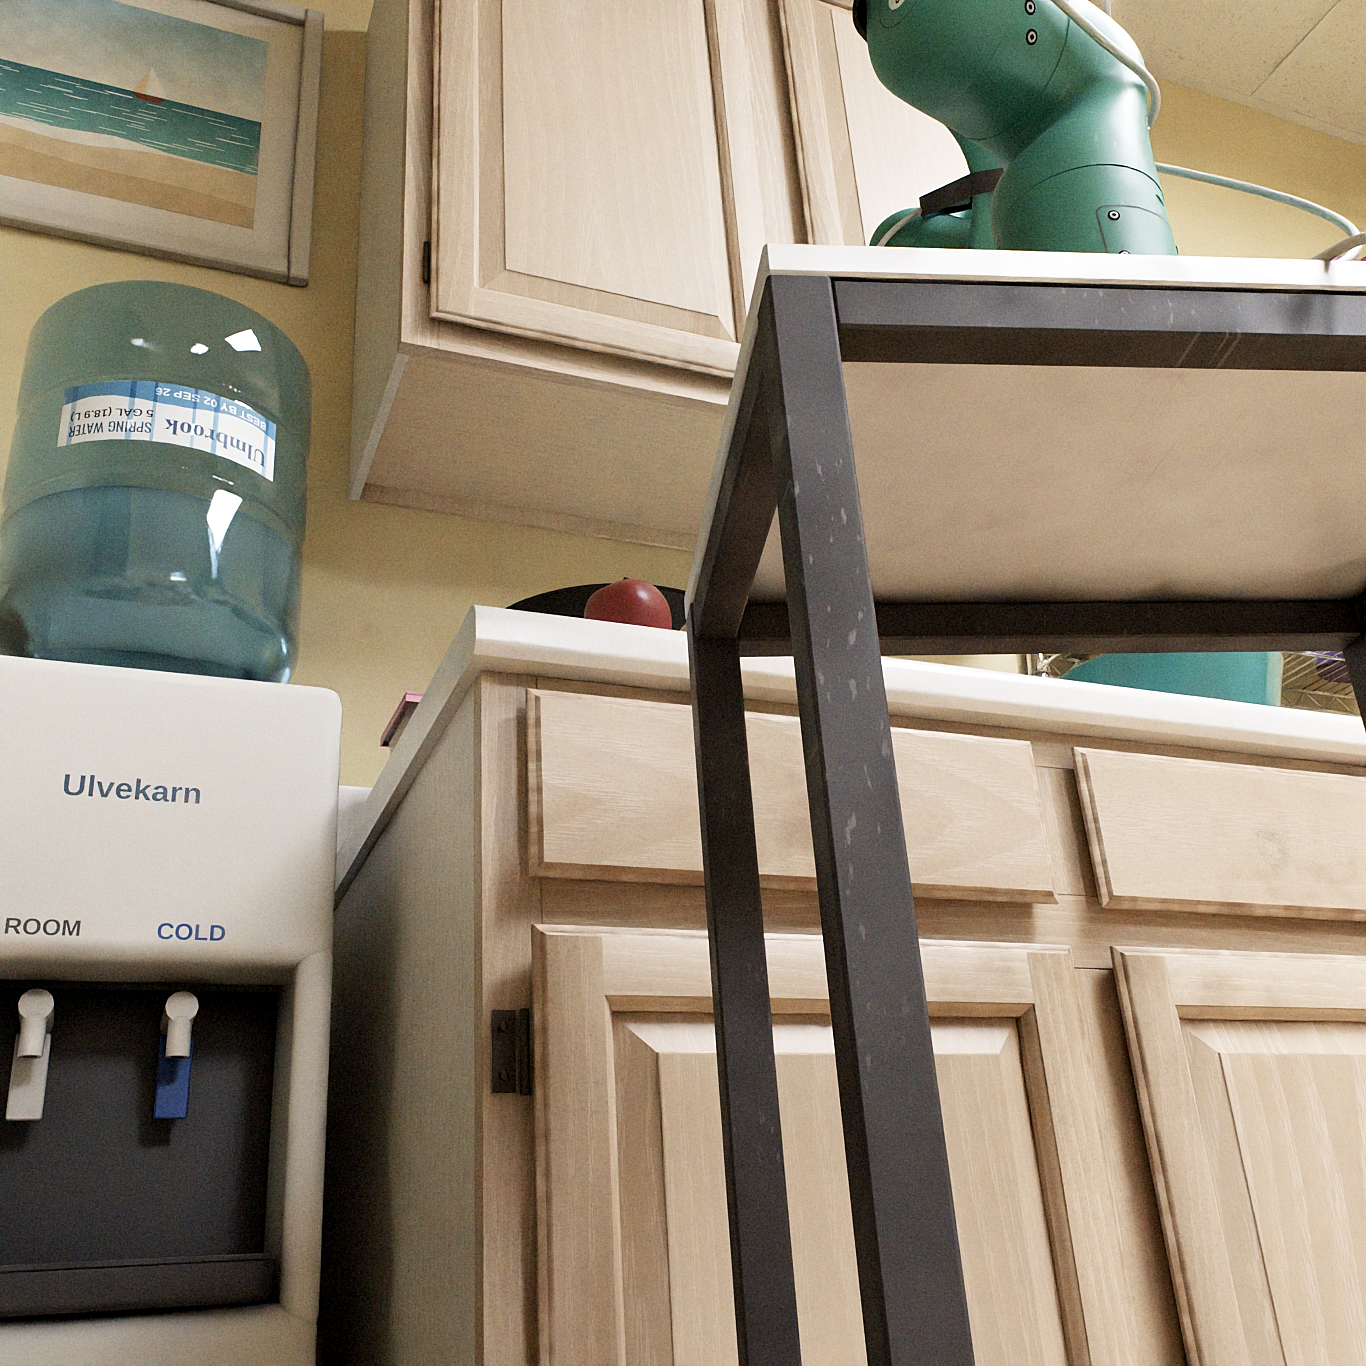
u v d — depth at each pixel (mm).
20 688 1059
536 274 1477
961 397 652
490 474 1663
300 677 1540
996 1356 863
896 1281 412
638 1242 814
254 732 1116
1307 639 863
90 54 1758
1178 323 581
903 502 732
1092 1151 947
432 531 1680
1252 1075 1031
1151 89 812
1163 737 1146
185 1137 1082
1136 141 776
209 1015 1124
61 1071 1067
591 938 867
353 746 1531
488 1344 774
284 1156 1017
